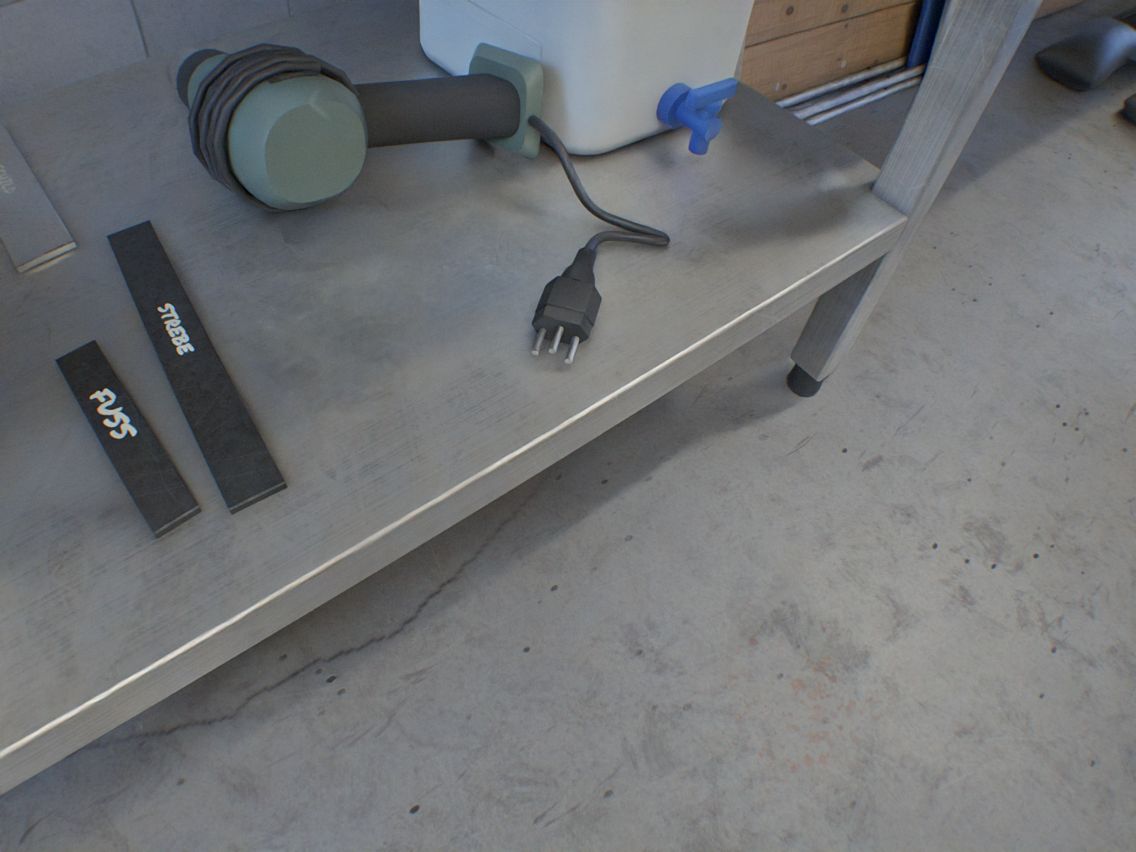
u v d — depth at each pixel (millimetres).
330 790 479
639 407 438
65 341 400
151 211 475
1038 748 521
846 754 516
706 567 607
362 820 469
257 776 480
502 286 450
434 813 476
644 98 520
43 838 438
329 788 480
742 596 593
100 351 391
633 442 681
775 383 738
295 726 504
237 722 501
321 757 492
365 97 450
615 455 671
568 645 559
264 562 329
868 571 613
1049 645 577
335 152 425
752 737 521
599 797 490
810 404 725
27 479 343
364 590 574
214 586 319
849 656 564
